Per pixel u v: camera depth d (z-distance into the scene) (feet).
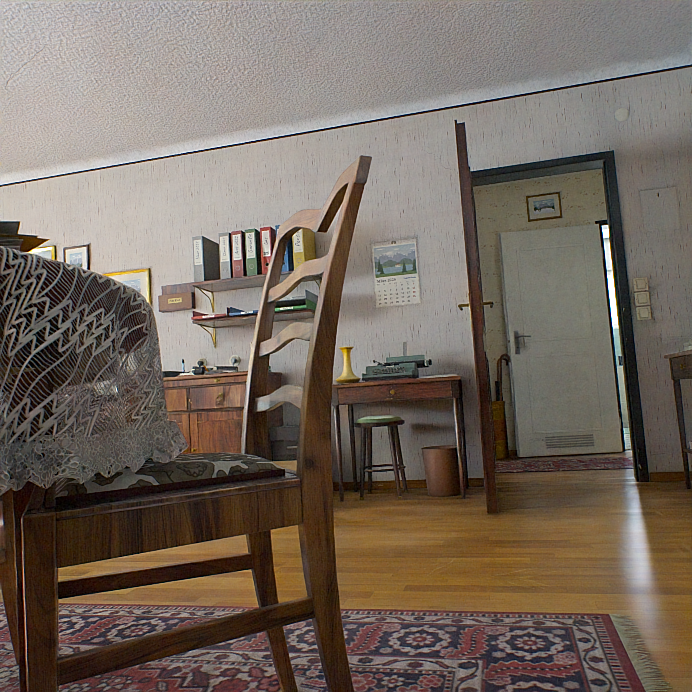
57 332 2.366
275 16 10.335
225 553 8.417
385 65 12.090
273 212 14.424
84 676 2.596
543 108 13.075
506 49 11.797
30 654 2.490
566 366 17.570
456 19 10.743
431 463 11.930
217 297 14.618
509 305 17.888
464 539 8.337
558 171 13.214
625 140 12.622
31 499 2.969
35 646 2.500
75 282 2.491
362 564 7.417
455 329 13.189
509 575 6.607
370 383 12.006
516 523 9.112
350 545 8.413
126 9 9.909
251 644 5.114
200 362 14.447
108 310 2.760
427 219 13.513
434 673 4.371
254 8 10.091
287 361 14.069
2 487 1.993
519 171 13.067
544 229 17.963
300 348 14.016
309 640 5.120
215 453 3.696
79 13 9.933
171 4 9.858
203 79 12.173
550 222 18.420
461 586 6.340
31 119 13.348
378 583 6.623
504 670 4.347
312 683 4.338
